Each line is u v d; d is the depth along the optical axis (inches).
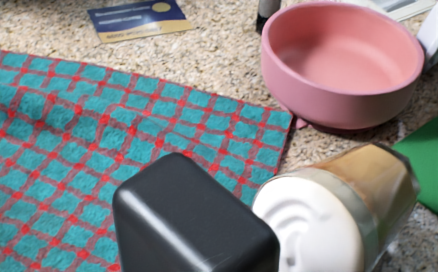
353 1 32.07
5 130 24.54
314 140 25.86
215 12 30.70
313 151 25.47
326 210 19.24
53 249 21.50
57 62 27.36
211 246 15.03
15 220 22.11
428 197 24.28
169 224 15.40
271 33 26.74
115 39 28.80
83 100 24.68
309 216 19.53
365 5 31.94
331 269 19.63
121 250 16.97
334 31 28.70
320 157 25.30
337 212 19.20
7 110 24.35
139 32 29.24
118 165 24.00
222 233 15.23
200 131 25.41
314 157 25.27
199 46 29.02
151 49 28.63
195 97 26.64
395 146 25.84
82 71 27.09
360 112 24.92
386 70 27.93
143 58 28.21
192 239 15.14
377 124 25.69
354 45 28.71
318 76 27.39
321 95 24.65
